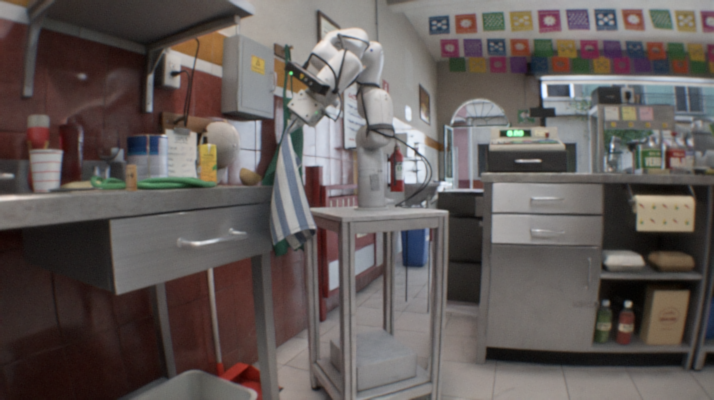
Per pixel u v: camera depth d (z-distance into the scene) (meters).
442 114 6.350
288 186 0.893
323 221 1.272
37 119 0.688
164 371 1.179
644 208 1.276
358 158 1.345
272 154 1.898
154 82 1.197
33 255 0.689
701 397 1.054
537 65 5.213
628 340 1.429
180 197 0.667
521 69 5.325
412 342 1.991
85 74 0.942
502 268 1.609
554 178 1.494
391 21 3.840
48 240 0.644
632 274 1.395
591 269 1.449
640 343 1.424
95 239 0.557
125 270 0.554
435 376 1.293
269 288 0.990
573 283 1.484
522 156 1.558
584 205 1.450
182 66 1.311
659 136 1.751
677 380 1.224
